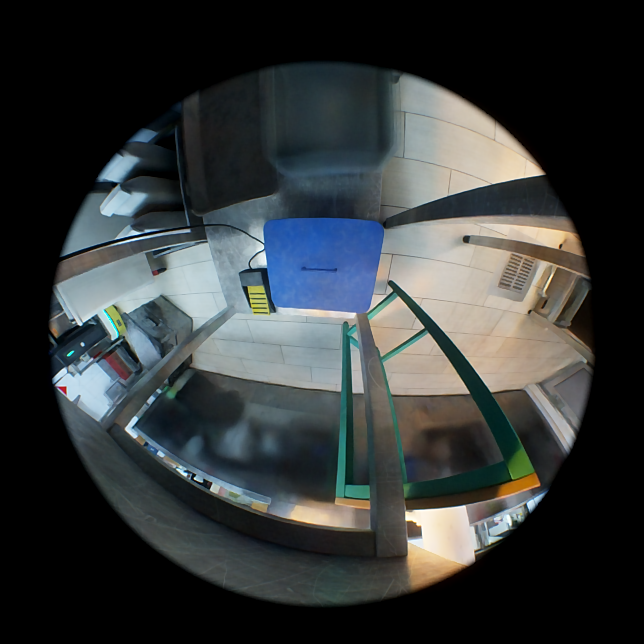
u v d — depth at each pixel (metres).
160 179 0.300
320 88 0.156
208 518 0.100
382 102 0.166
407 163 0.364
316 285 0.421
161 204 0.367
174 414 0.952
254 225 0.419
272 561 0.060
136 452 0.140
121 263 0.435
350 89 0.152
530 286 0.484
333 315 0.589
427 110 0.211
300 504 0.588
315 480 0.700
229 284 0.561
